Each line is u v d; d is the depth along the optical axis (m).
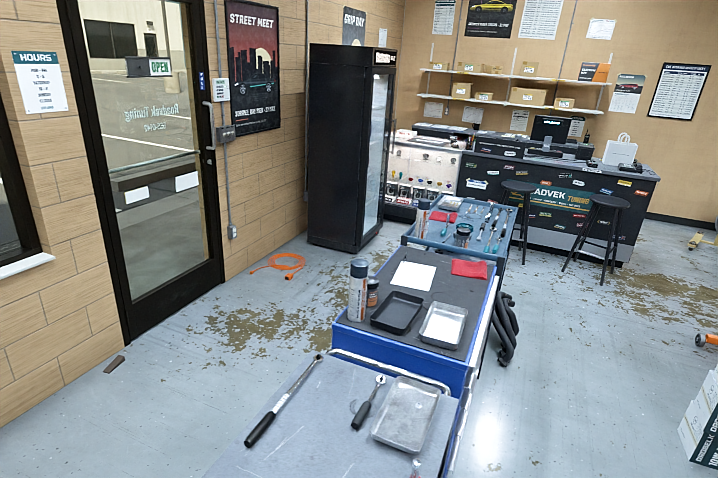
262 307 3.164
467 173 4.413
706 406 2.067
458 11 5.701
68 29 1.967
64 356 2.292
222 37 2.870
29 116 1.893
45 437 2.031
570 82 5.481
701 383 2.694
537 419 2.332
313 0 3.793
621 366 2.799
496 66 5.509
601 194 3.912
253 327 2.931
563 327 3.176
